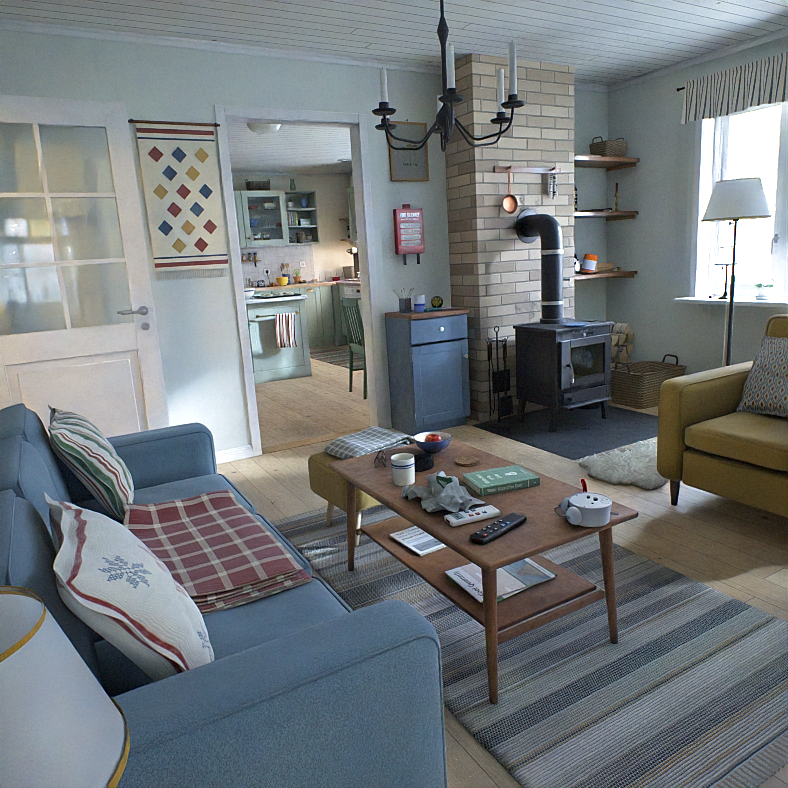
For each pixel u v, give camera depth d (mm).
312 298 8659
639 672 1777
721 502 2898
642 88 4782
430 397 4220
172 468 2382
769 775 1418
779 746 1489
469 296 4395
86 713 505
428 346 4143
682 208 4648
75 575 936
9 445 1542
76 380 3250
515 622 1748
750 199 3202
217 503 1992
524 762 1489
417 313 4132
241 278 3800
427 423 4234
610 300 5371
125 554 1058
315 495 3286
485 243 4254
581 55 4164
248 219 8287
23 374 3120
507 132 4205
